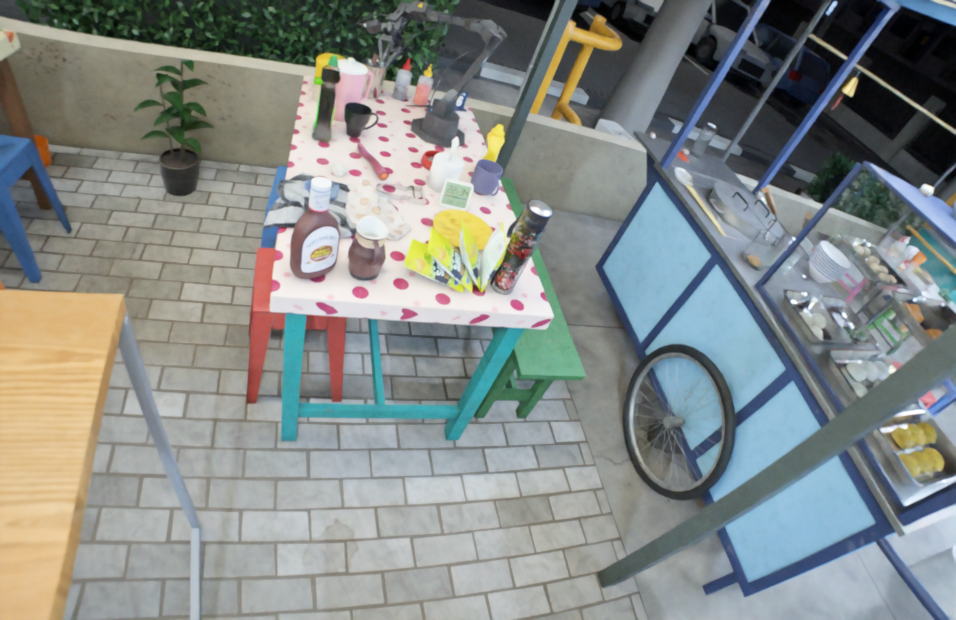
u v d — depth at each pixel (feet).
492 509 5.454
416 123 5.818
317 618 4.064
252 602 3.955
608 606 5.040
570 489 5.973
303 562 4.373
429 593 4.580
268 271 4.772
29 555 1.293
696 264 5.990
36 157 4.933
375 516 4.957
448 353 6.818
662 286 6.557
